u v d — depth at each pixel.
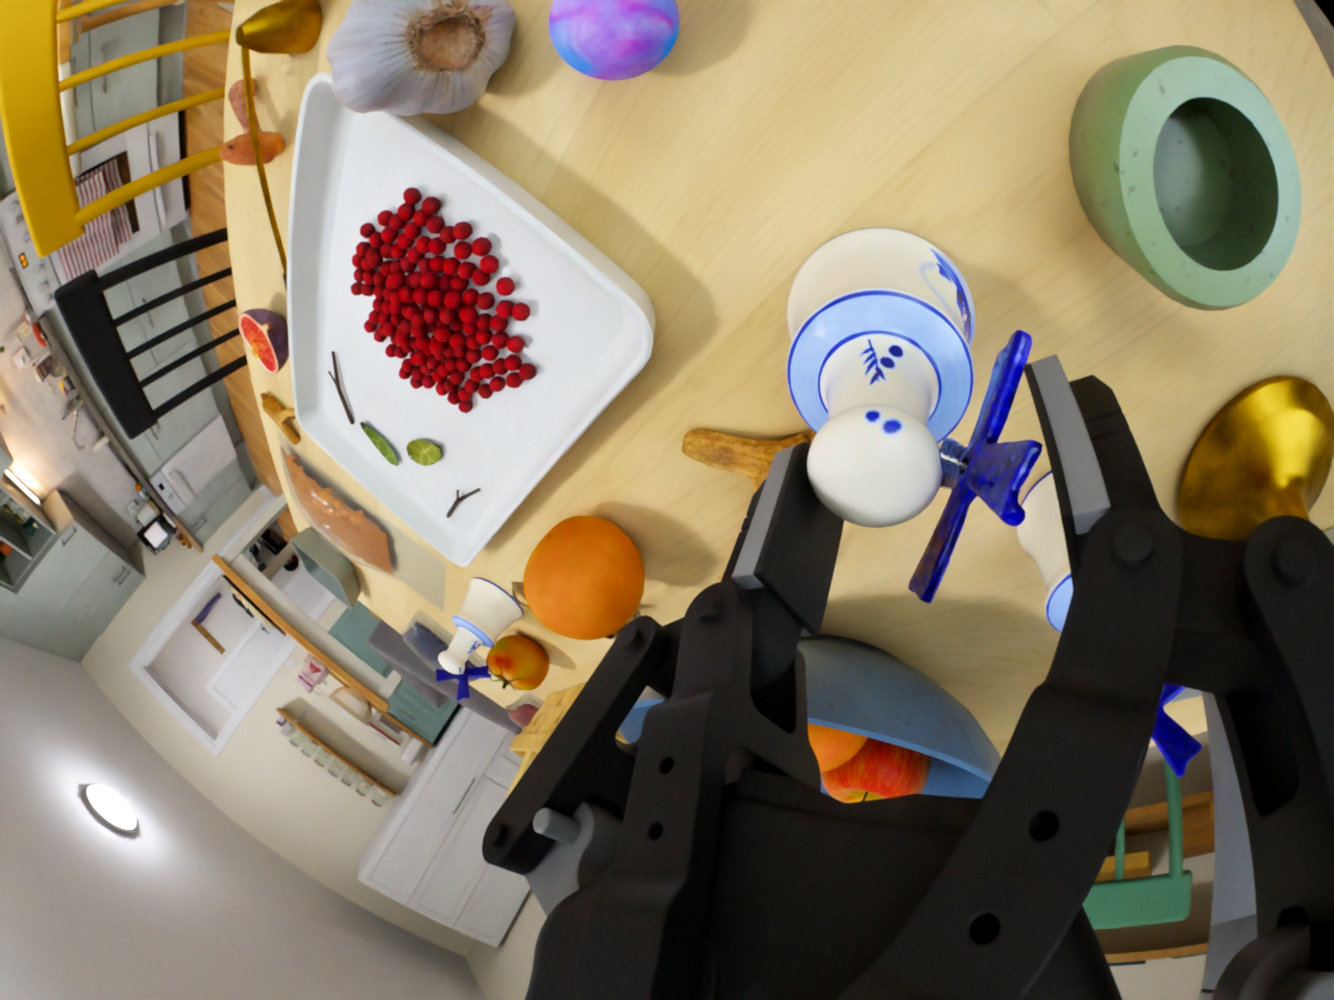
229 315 1.746
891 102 0.087
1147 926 0.427
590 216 0.151
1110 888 0.314
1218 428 0.083
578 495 0.274
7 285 0.648
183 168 0.303
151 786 1.733
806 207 0.121
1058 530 0.129
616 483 0.252
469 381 0.227
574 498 0.278
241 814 2.430
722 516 0.236
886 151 0.098
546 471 0.228
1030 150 0.077
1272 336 0.055
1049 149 0.073
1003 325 0.116
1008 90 0.068
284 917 1.690
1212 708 0.105
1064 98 0.061
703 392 0.188
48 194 0.154
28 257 0.555
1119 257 0.081
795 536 0.088
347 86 0.082
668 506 0.248
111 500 2.163
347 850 2.785
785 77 0.094
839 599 0.243
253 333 0.257
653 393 0.199
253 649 4.480
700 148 0.120
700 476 0.223
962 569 0.190
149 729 2.232
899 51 0.075
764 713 0.080
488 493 0.309
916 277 0.102
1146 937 0.407
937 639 0.230
